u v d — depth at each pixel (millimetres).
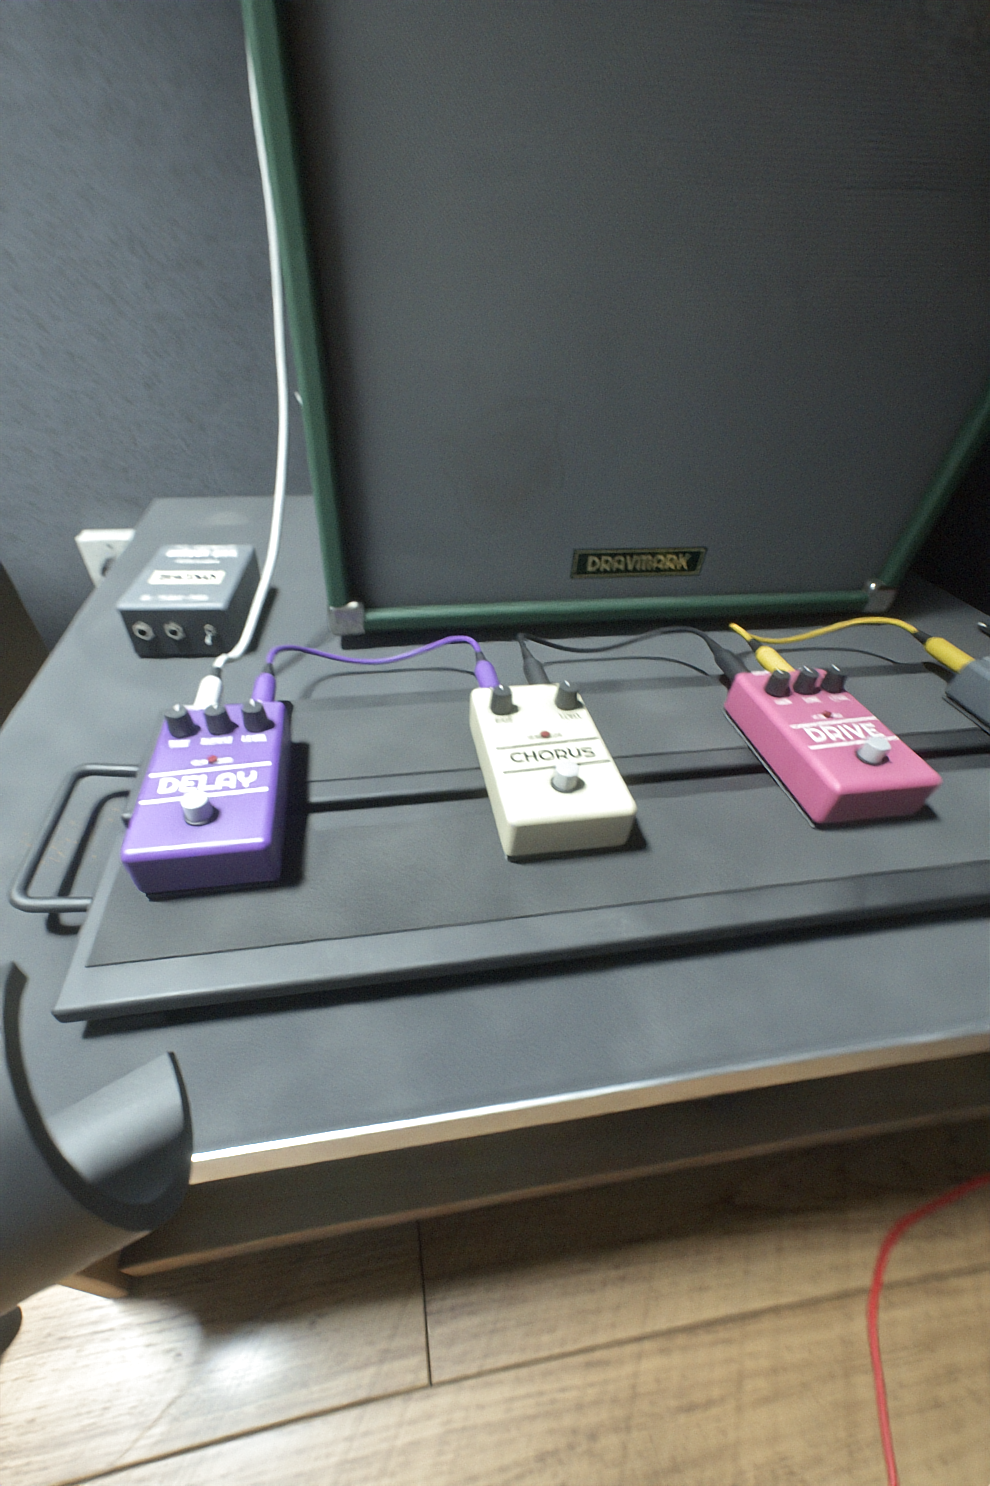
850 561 538
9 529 775
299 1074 254
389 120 311
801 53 321
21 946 293
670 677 451
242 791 294
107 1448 430
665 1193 549
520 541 476
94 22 525
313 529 707
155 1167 82
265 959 267
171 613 461
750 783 366
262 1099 246
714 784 364
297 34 290
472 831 327
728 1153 541
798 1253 521
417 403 398
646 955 303
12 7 514
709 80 321
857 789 315
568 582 508
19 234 601
